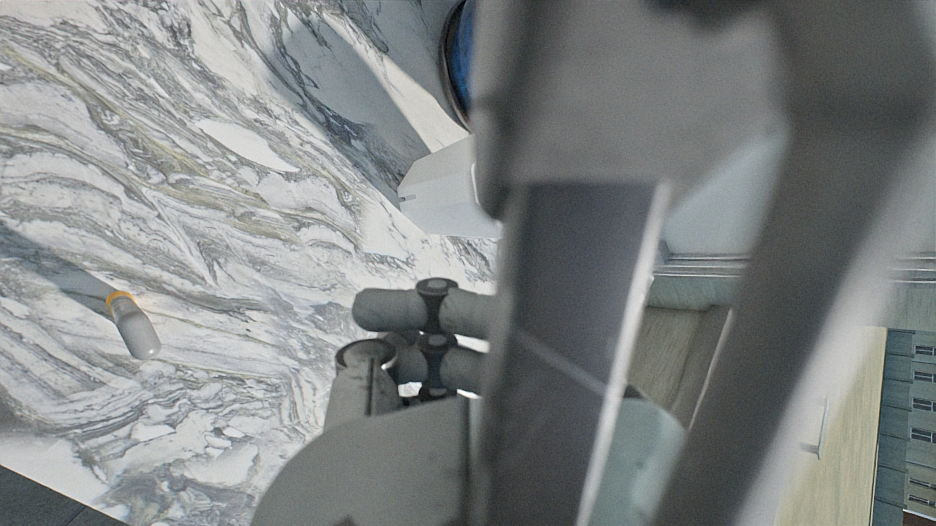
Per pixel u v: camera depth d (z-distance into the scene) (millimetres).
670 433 63
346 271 425
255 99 363
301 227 393
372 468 55
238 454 361
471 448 55
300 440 398
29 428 276
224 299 351
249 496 368
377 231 447
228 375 355
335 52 411
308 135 395
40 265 277
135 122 308
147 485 319
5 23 264
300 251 393
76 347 290
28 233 273
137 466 315
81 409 293
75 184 288
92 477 298
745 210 722
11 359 270
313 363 404
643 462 57
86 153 291
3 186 265
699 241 822
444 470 51
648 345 1175
